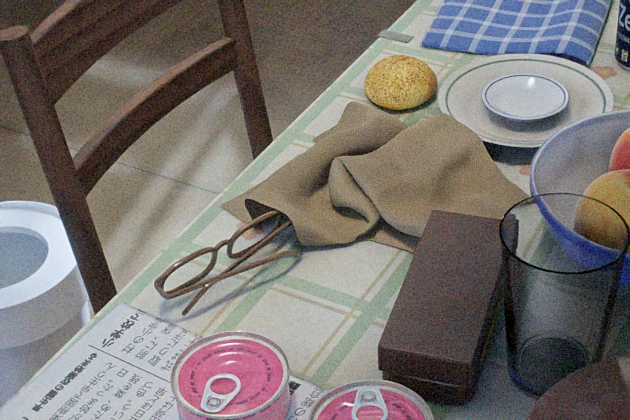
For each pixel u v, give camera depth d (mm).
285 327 962
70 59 1249
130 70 2739
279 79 2671
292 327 962
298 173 1076
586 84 1190
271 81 2666
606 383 797
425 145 1114
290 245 1044
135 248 2226
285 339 952
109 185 2389
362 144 1114
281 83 2657
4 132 2563
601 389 792
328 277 1008
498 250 942
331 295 990
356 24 2848
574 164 1047
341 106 1215
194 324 971
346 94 1233
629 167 985
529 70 1222
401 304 899
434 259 938
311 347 943
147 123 1386
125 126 1347
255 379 877
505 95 1183
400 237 1042
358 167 1064
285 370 880
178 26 2890
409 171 1080
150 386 918
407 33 1325
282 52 2764
